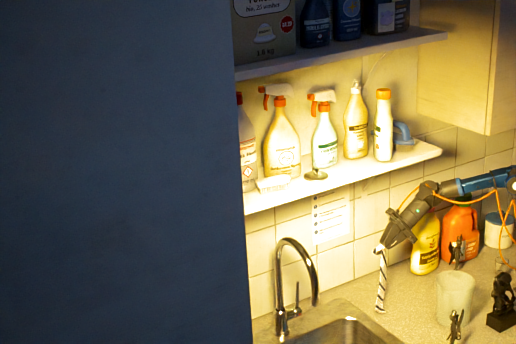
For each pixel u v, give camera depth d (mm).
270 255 2049
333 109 2008
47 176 992
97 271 1083
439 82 2061
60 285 1057
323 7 1724
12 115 939
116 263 1097
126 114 1027
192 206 1140
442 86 2053
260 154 1919
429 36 1819
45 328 1066
